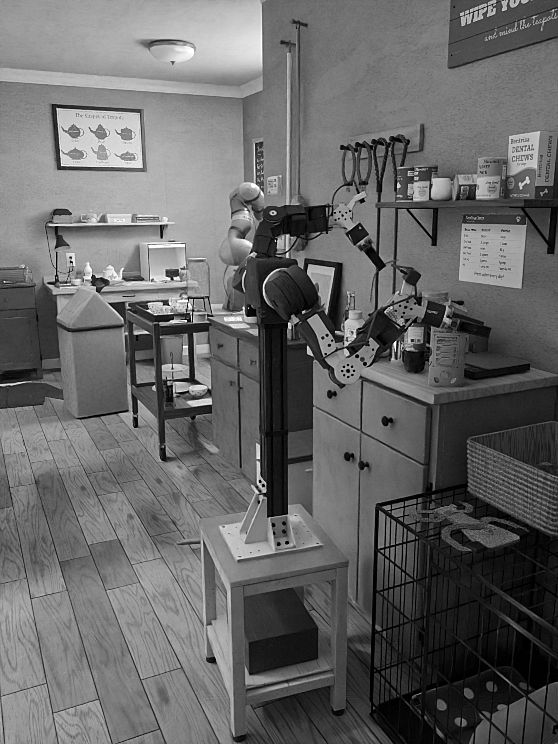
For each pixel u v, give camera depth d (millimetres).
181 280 5755
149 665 2028
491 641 1985
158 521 2969
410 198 2196
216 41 4429
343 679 1794
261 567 1681
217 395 3540
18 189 5474
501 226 2022
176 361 5875
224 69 5308
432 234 2315
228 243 4203
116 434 4131
